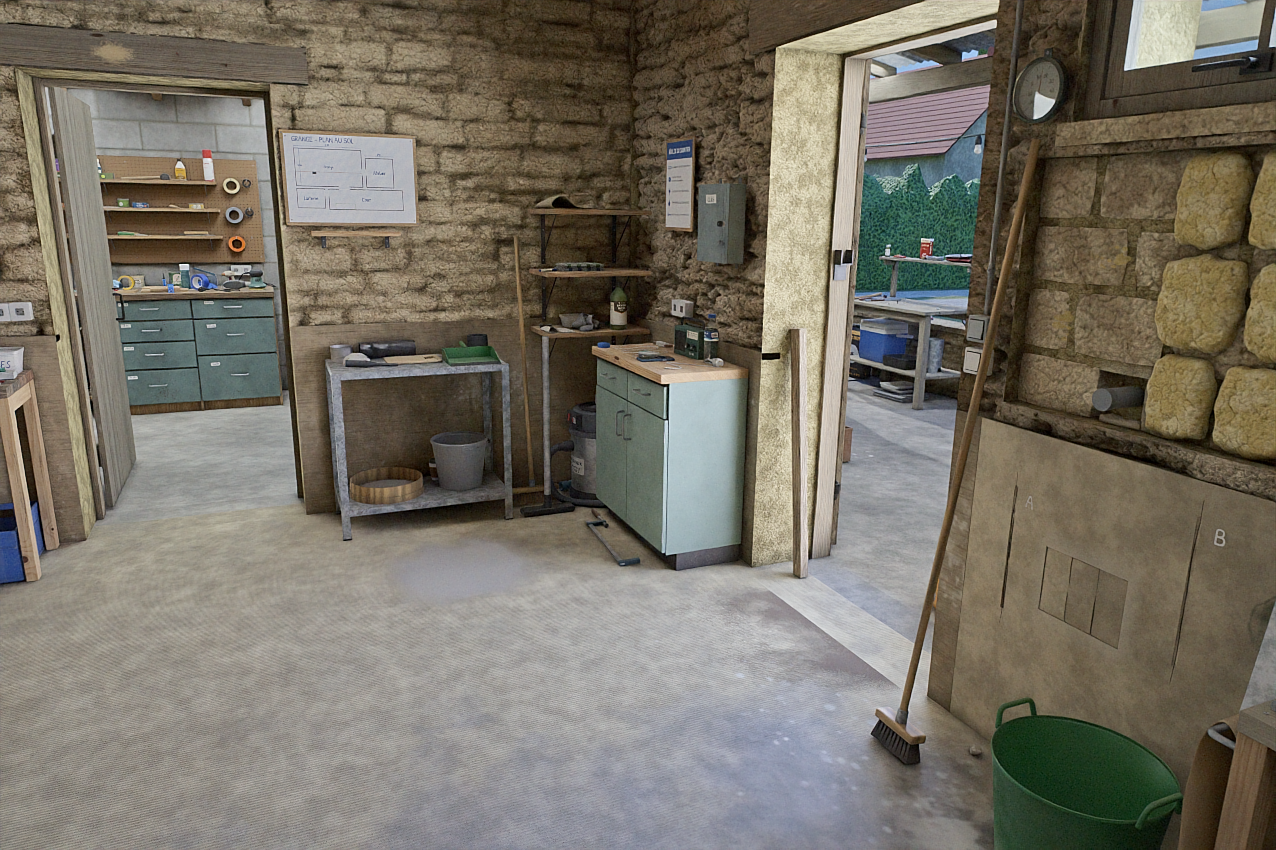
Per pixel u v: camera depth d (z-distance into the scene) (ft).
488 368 13.320
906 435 19.767
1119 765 6.744
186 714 8.516
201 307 20.576
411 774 7.659
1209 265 6.005
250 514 14.083
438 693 8.950
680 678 9.307
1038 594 7.567
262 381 21.488
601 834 6.959
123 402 16.008
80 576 11.635
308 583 11.531
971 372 7.897
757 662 9.659
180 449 17.771
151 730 8.250
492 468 15.064
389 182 13.418
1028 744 6.984
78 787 7.428
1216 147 5.939
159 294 20.105
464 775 7.655
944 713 8.719
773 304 11.399
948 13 8.700
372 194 13.359
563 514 14.295
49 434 12.388
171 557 12.317
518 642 10.030
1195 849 4.979
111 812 7.126
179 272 21.692
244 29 12.272
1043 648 7.565
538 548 12.832
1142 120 6.306
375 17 12.923
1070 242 7.129
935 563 7.761
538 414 15.308
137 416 20.517
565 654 9.775
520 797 7.379
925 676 9.419
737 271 12.127
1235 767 4.457
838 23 9.425
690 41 12.704
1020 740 6.957
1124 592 6.789
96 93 20.510
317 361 13.623
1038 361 7.532
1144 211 6.520
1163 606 6.489
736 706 8.789
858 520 14.214
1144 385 6.796
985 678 8.237
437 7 13.228
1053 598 7.425
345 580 11.639
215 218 21.956
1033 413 7.501
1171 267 6.254
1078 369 7.172
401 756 7.911
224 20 12.142
